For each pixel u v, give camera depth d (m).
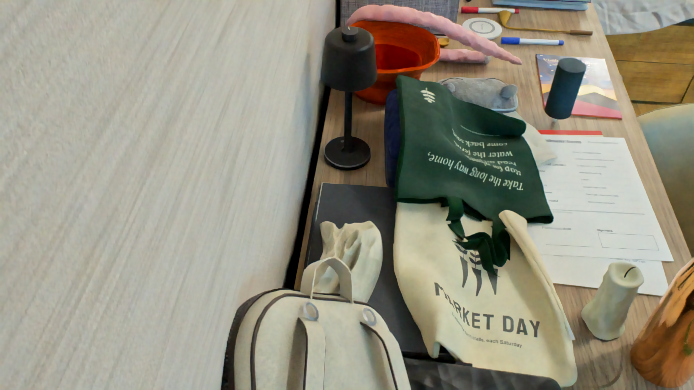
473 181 1.038
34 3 0.231
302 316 0.617
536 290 0.913
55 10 0.245
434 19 1.233
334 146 1.133
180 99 0.402
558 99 1.151
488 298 0.896
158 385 0.400
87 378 0.298
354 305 0.691
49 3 0.241
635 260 0.965
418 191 0.974
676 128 1.277
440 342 0.788
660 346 0.775
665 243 0.990
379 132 1.182
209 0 0.449
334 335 0.640
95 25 0.279
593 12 1.521
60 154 0.257
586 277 0.940
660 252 0.976
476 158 1.092
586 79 1.309
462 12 1.504
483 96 1.211
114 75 0.302
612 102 1.253
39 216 0.245
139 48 0.330
